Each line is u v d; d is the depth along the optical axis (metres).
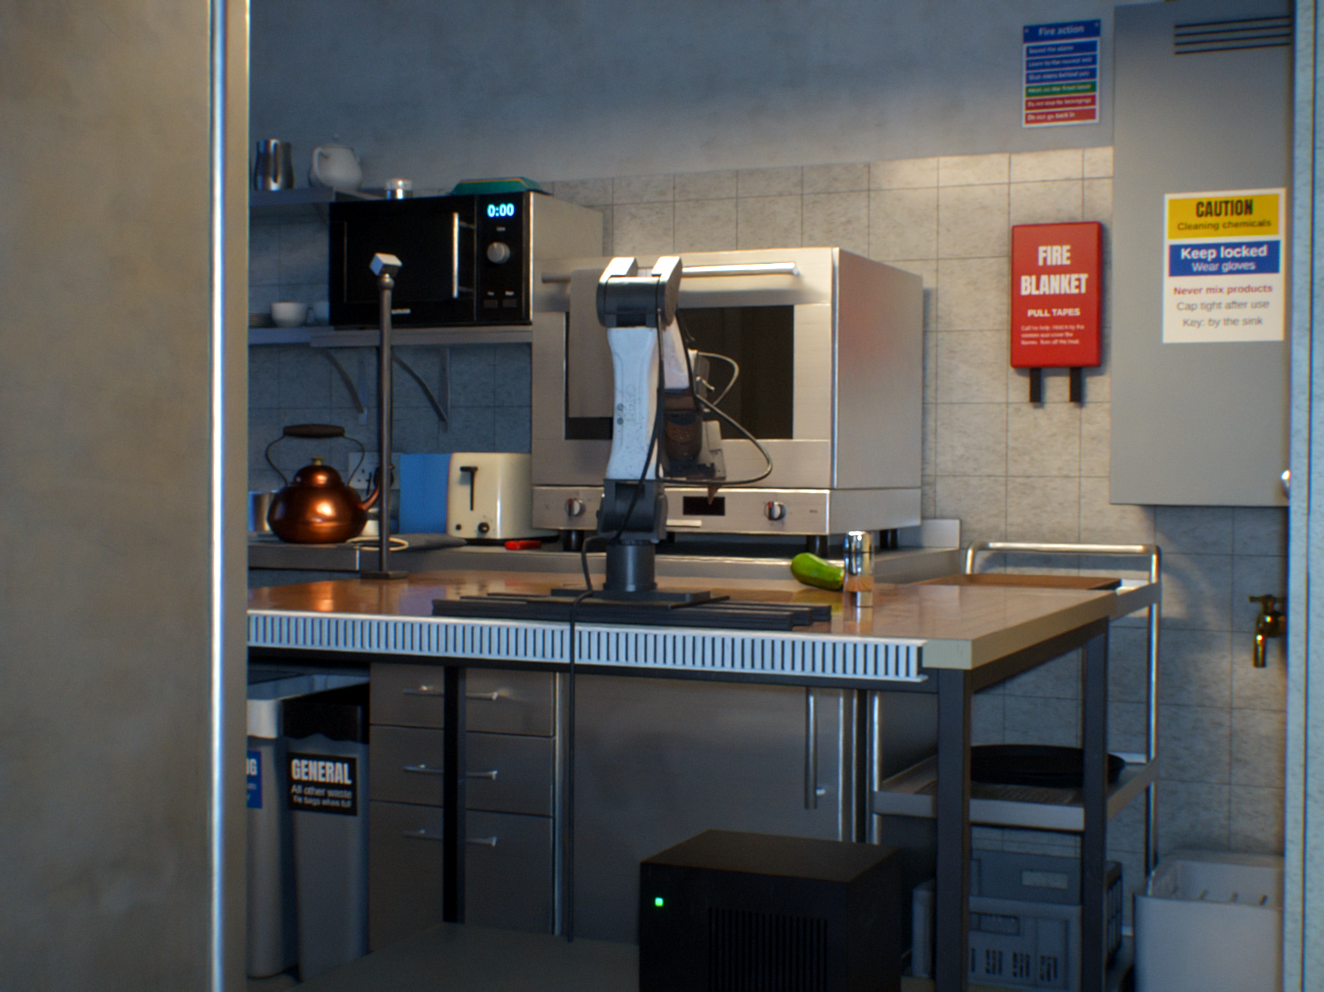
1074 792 3.222
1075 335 3.721
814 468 3.324
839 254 3.345
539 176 4.250
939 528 3.866
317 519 3.804
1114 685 3.739
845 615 2.441
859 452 3.465
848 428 3.405
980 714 3.851
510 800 3.560
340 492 3.851
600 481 3.496
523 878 3.551
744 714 3.352
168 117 1.695
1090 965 2.953
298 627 2.431
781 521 3.351
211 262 1.770
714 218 4.075
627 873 3.451
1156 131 3.400
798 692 3.310
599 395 3.417
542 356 3.541
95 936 1.621
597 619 2.307
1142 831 3.721
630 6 4.152
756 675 2.223
